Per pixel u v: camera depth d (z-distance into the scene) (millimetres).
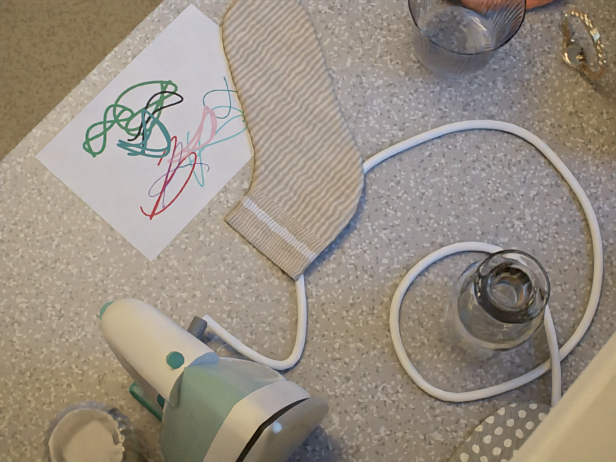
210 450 706
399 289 949
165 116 994
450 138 993
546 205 977
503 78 1009
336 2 1027
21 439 915
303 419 723
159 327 728
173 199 973
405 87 1005
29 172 978
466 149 990
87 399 925
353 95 1002
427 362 938
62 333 940
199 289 952
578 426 172
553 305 953
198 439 714
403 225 971
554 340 932
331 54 1013
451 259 963
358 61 1011
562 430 172
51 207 970
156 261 958
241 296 951
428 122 997
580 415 173
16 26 1995
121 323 735
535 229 971
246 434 663
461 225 971
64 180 976
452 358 940
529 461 171
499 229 971
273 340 941
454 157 988
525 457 174
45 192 973
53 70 1973
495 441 915
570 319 950
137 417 922
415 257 963
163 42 1013
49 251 959
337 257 962
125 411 923
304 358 938
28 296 948
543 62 1014
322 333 944
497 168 986
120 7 2008
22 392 926
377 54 1014
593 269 963
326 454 917
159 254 960
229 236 965
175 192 975
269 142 984
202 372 700
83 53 1982
